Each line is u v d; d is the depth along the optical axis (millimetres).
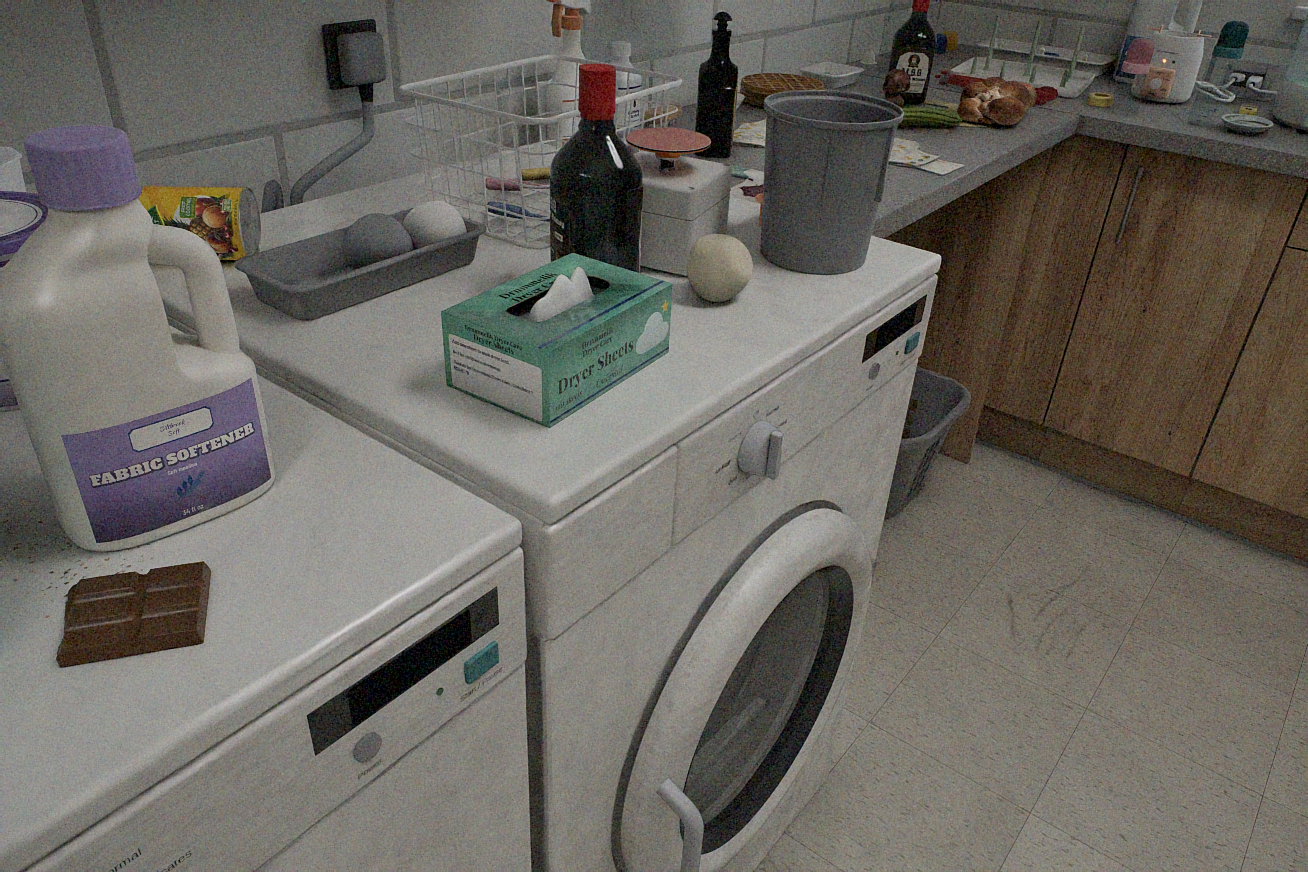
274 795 579
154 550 632
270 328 911
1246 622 2095
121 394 580
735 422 884
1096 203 2180
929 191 1575
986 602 2109
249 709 538
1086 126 2093
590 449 759
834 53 2407
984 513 2393
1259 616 2114
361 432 766
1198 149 1981
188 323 945
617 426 791
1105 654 1990
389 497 693
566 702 831
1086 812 1659
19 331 539
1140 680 1932
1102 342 2294
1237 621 2097
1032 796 1681
